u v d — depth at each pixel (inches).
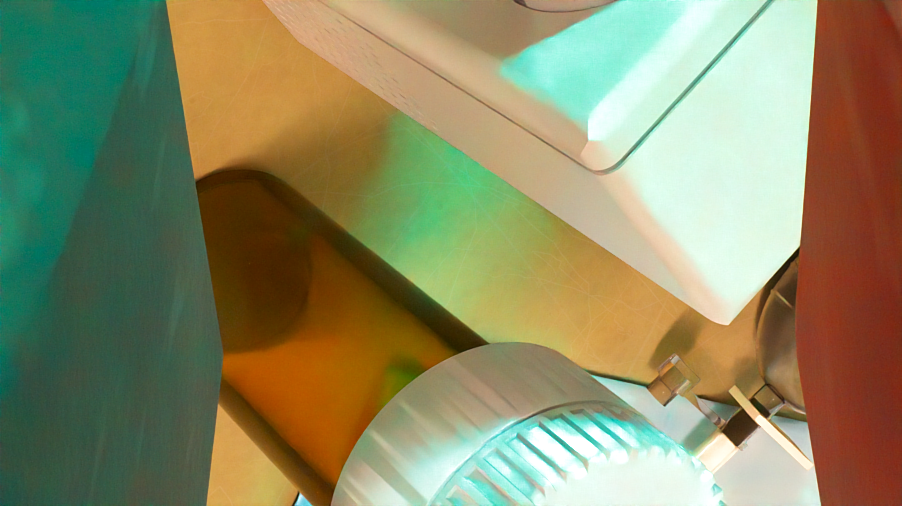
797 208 9.47
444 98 10.23
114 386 2.09
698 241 9.18
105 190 2.08
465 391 10.17
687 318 16.28
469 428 9.94
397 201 14.07
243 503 14.45
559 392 10.13
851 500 2.42
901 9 2.07
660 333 16.17
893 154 2.07
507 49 9.18
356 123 13.58
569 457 9.63
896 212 2.07
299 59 13.10
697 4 8.64
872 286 2.23
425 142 13.98
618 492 9.76
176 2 12.40
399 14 9.85
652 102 8.64
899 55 2.02
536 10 9.24
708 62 8.73
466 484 9.70
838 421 2.51
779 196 9.36
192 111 12.81
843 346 2.45
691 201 9.04
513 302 15.11
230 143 13.08
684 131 8.83
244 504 14.46
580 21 9.01
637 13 8.82
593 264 15.41
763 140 9.14
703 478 10.11
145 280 2.28
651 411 16.42
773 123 9.13
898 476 2.10
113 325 2.10
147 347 2.28
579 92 8.72
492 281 14.90
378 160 13.82
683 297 9.58
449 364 10.40
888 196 2.11
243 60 12.86
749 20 8.79
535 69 8.98
